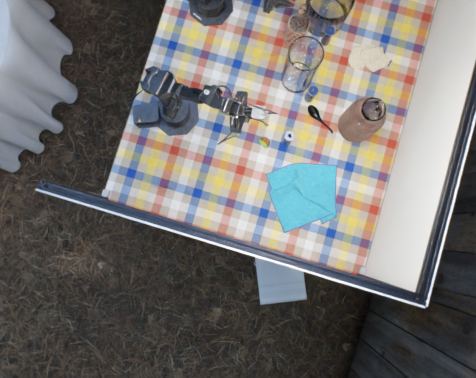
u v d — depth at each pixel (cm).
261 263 292.7
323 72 217.3
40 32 264.4
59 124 295.7
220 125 215.1
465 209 205.8
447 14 200.5
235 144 214.3
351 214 211.2
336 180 212.6
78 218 295.6
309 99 210.0
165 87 169.0
